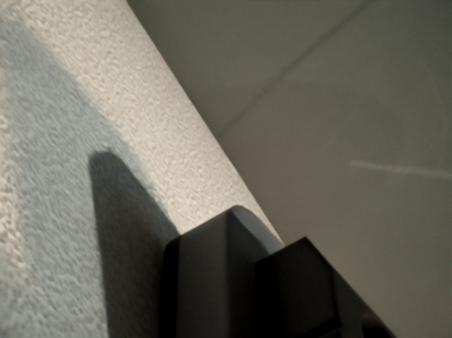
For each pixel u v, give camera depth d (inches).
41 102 3.40
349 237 6.37
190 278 3.44
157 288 3.57
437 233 6.40
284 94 5.88
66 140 3.44
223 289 3.30
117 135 4.03
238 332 3.20
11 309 2.53
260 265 3.54
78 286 2.93
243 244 3.55
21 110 3.19
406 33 5.77
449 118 6.04
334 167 6.13
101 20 4.70
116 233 3.45
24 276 2.63
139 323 3.24
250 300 3.39
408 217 6.33
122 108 4.29
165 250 3.65
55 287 2.78
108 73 4.36
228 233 3.49
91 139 3.70
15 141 3.03
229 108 5.90
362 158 6.12
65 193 3.20
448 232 6.41
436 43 5.81
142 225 3.76
